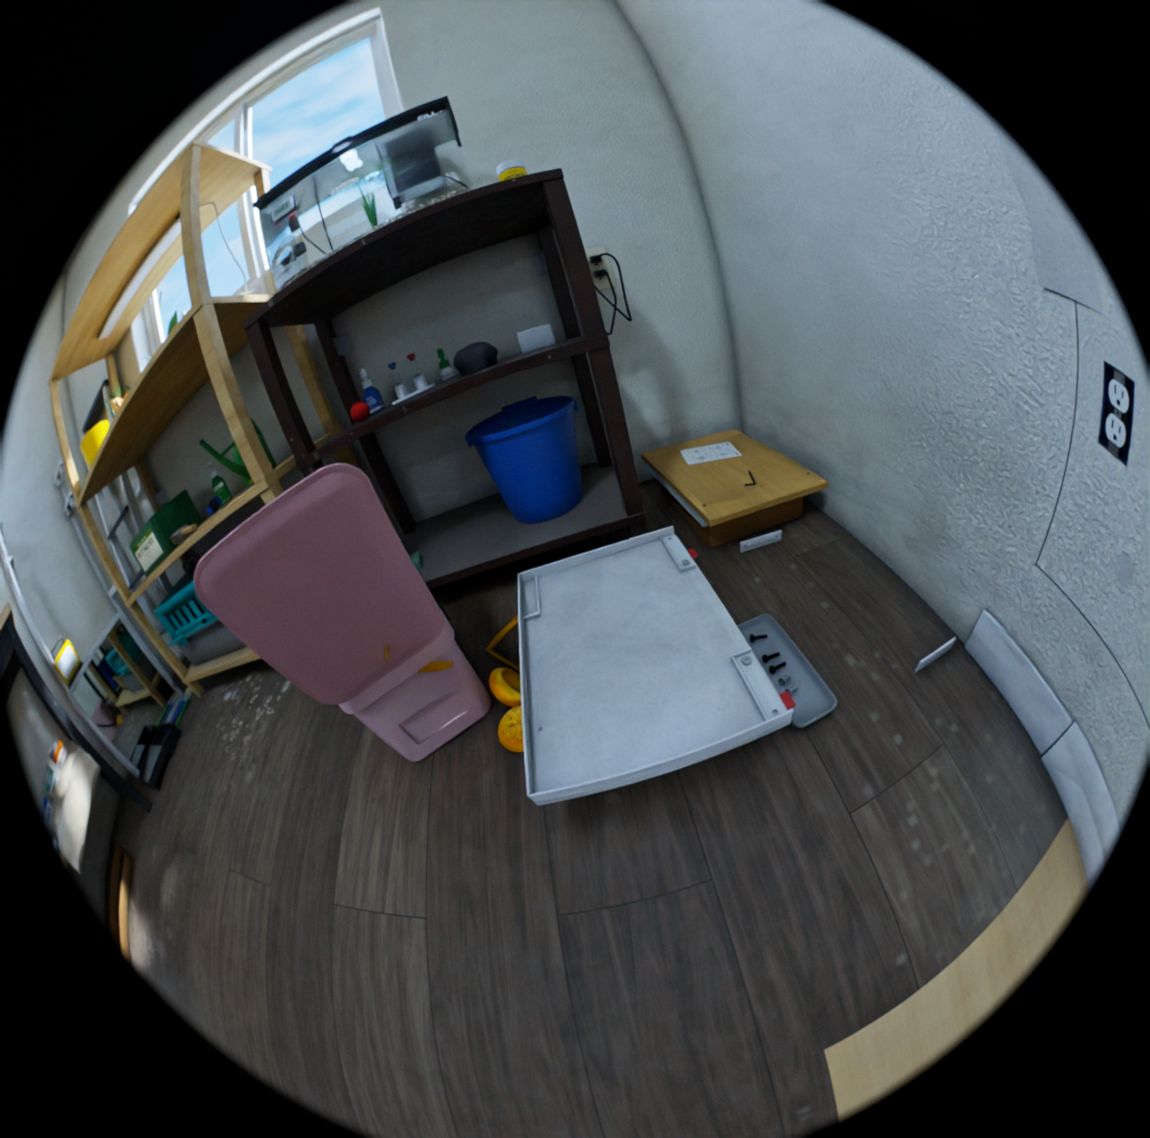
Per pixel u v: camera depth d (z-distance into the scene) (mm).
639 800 400
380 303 681
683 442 970
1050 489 172
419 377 703
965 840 181
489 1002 208
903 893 185
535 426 657
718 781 391
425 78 287
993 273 131
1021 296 107
